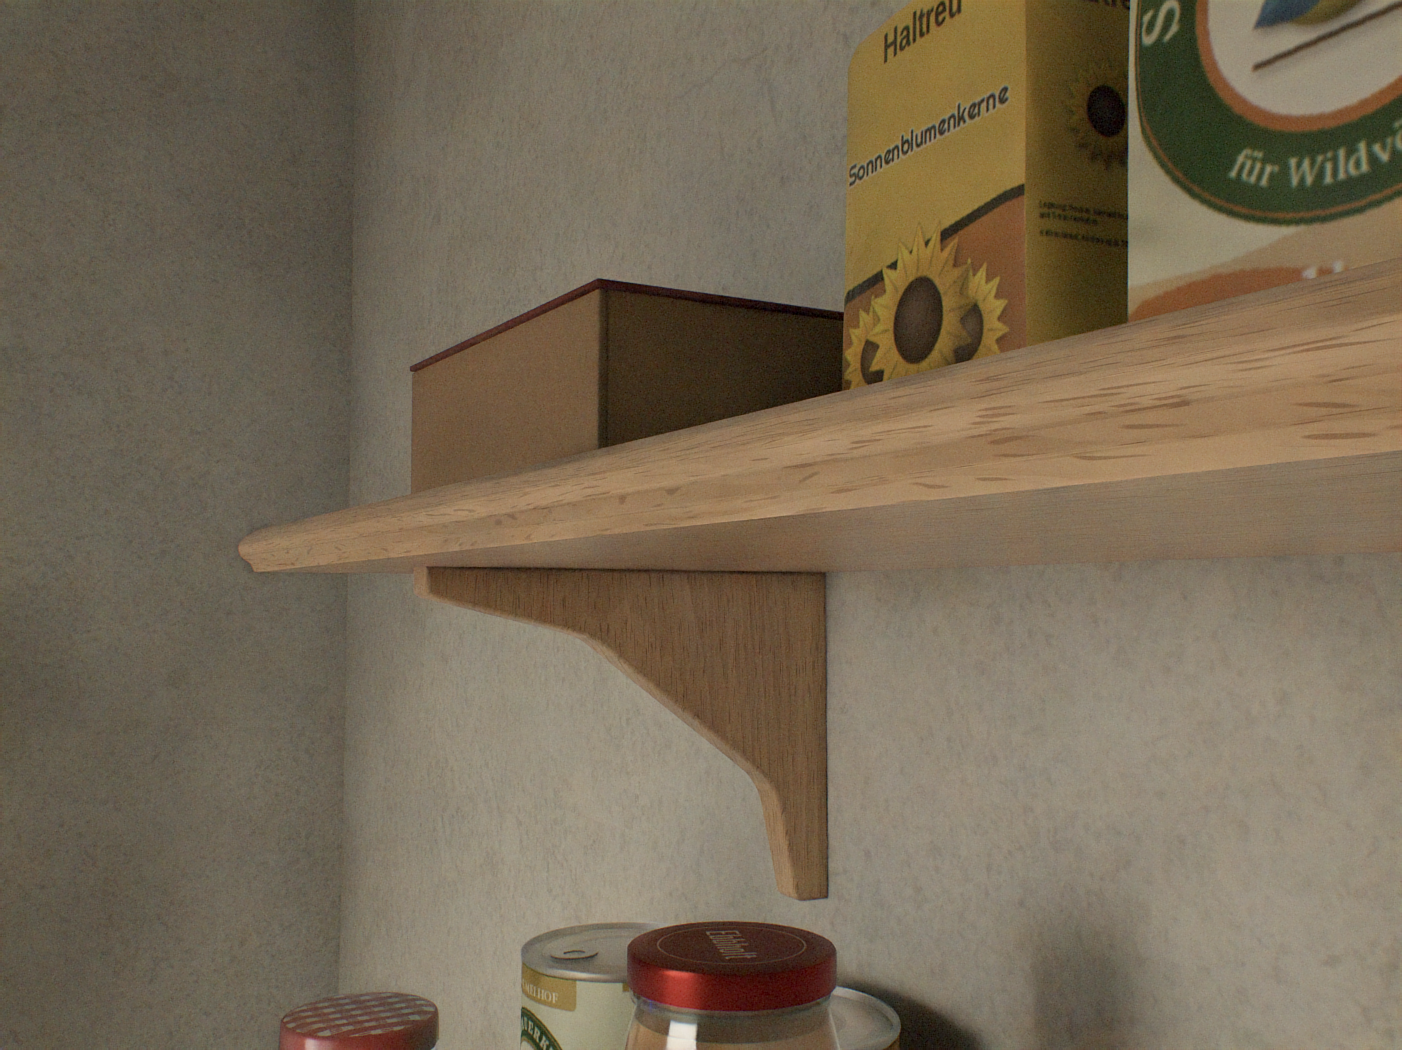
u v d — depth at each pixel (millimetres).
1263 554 418
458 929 1084
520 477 336
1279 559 431
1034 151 402
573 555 432
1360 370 136
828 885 640
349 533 470
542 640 954
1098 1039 491
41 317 1289
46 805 1268
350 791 1378
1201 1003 452
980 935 547
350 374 1429
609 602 591
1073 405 169
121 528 1312
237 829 1349
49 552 1281
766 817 641
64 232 1303
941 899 568
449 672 1125
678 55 801
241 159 1387
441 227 1180
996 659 543
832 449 215
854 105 488
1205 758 453
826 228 659
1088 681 500
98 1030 1280
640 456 277
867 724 617
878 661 611
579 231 920
